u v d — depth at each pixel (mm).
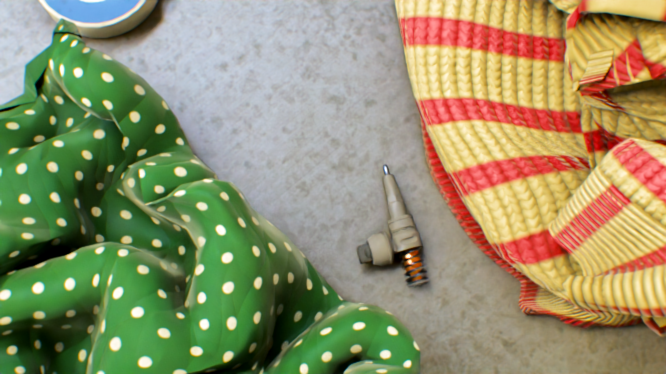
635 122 373
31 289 374
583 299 355
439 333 420
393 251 415
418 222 427
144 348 362
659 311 348
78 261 381
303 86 436
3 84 435
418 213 428
